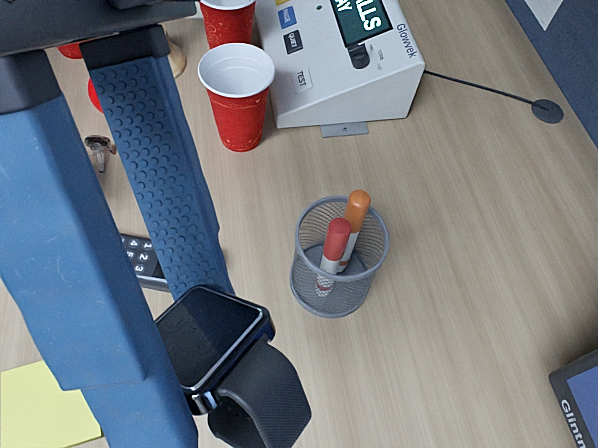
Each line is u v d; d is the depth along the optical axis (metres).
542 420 0.446
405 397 0.448
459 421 0.440
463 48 0.724
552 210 0.576
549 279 0.526
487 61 0.712
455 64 0.703
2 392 0.415
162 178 0.187
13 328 0.455
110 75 0.172
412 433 0.432
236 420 0.196
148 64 0.171
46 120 0.107
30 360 0.441
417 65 0.557
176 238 0.197
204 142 0.591
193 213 0.192
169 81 0.181
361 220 0.415
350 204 0.400
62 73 0.635
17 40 0.086
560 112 0.663
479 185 0.588
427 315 0.493
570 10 0.658
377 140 0.614
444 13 0.767
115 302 0.121
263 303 0.487
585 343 0.490
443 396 0.451
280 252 0.519
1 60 0.096
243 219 0.537
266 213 0.543
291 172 0.577
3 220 0.113
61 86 0.622
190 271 0.203
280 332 0.472
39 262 0.116
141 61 0.170
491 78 0.693
